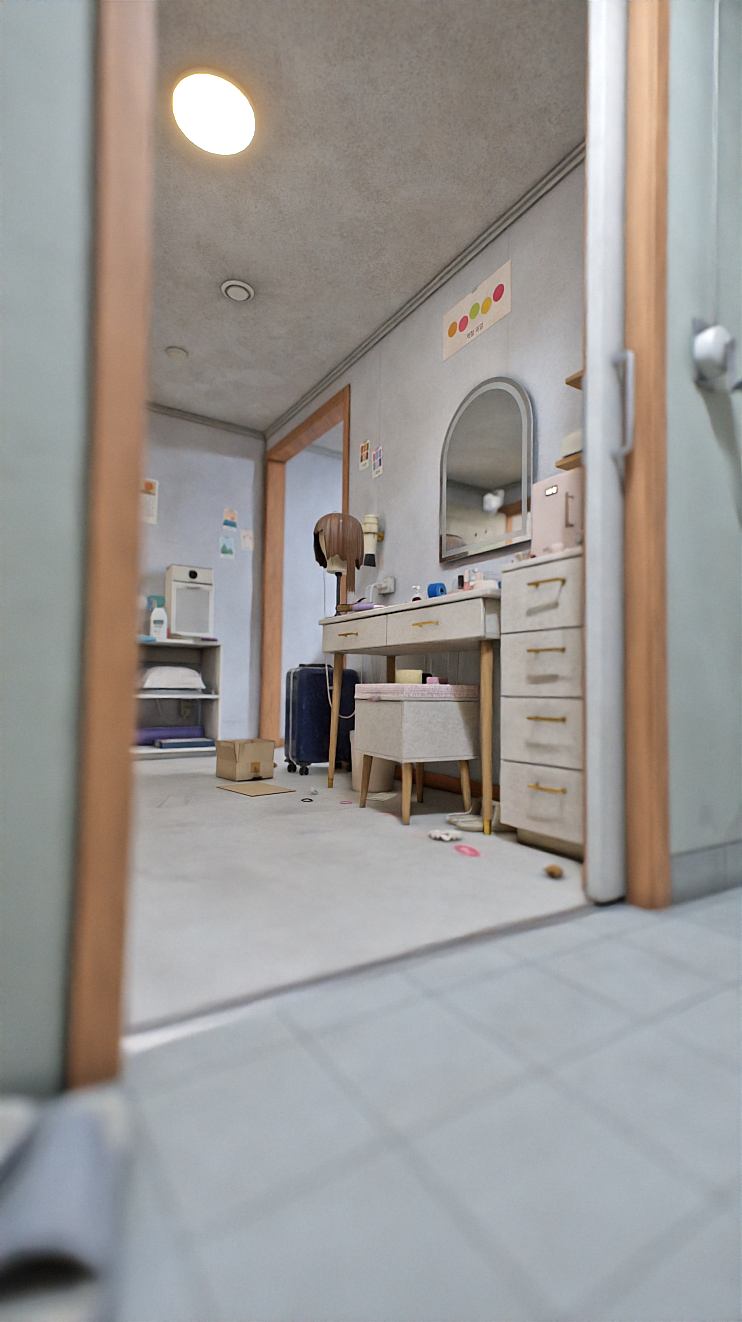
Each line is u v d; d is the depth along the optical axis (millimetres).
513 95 1956
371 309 3023
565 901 1263
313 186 2304
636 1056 733
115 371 690
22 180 658
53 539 660
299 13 1737
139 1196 527
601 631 1248
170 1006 831
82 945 654
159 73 1908
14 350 647
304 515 4665
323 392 3758
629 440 1250
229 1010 814
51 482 661
